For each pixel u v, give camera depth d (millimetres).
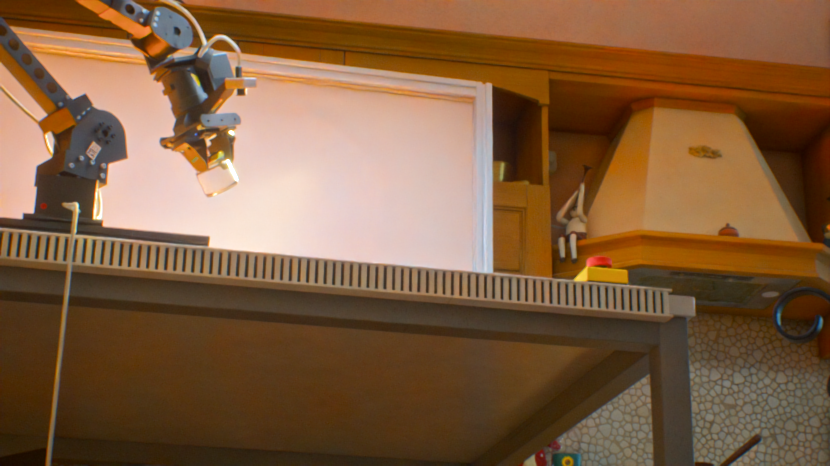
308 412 2805
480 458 3141
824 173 4413
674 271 3988
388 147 3507
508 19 4589
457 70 4093
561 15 4629
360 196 3445
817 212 4442
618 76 4175
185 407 2781
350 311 2089
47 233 1986
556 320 2158
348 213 3423
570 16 4633
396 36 4048
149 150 3365
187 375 2563
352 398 2698
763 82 4238
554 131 4475
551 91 4216
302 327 2285
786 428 4247
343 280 2064
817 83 4259
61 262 1976
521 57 4123
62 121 2119
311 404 2745
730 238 3886
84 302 2030
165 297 2034
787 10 4788
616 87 4186
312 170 3441
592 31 4628
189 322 2268
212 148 2335
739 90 4237
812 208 4480
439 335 2154
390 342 2355
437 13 4552
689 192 4047
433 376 2546
